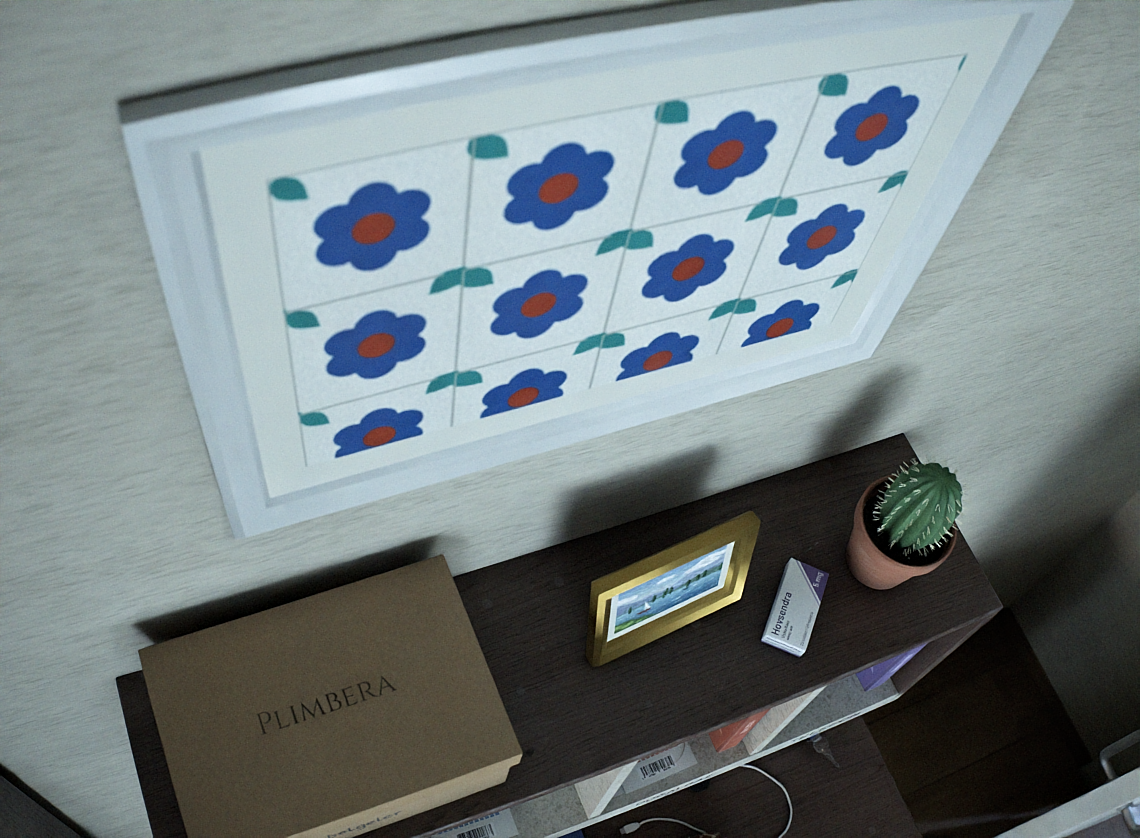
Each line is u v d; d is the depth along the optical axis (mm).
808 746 1780
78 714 1078
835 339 1000
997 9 671
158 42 484
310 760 912
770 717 1277
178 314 615
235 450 759
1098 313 1244
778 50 641
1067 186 947
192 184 546
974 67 728
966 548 1236
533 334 801
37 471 716
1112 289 1199
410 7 527
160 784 989
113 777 1273
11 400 647
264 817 881
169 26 480
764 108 683
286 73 523
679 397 960
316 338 705
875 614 1178
